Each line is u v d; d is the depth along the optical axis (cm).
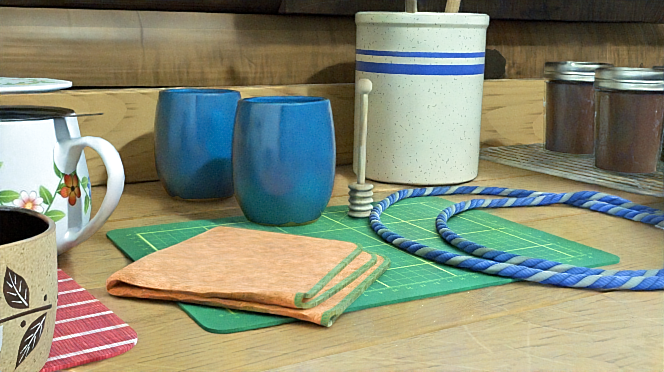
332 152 61.3
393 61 76.8
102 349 38.1
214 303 43.4
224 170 69.2
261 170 59.1
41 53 74.8
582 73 85.0
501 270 49.9
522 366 37.8
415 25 75.4
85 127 73.7
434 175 78.4
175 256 49.4
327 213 65.7
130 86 79.4
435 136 77.6
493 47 103.4
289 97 65.0
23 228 38.0
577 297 48.0
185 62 81.9
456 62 76.7
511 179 83.4
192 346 39.2
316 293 44.1
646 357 39.1
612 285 48.6
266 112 58.6
